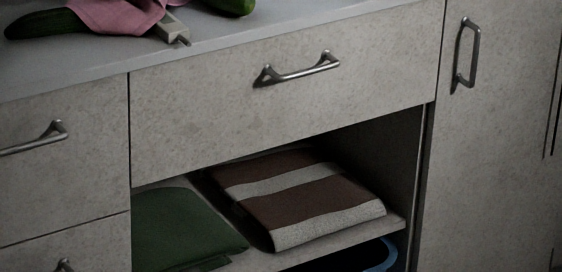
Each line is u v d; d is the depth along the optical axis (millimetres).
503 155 2525
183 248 2334
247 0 2048
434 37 2281
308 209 2467
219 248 2345
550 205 2679
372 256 2593
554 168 2631
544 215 2683
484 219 2582
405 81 2291
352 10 2135
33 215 1990
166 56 1976
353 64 2206
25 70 1900
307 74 2105
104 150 2008
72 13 1990
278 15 2088
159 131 2049
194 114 2071
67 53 1950
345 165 2646
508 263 2690
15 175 1940
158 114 2033
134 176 2062
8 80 1873
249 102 2121
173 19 2019
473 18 2312
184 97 2045
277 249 2383
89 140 1984
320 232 2426
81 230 2053
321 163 2605
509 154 2534
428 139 2404
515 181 2581
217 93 2077
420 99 2331
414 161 2439
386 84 2269
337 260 2694
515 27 2381
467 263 2616
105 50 1963
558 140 2597
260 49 2084
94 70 1918
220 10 2084
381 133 2509
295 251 2405
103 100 1965
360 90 2242
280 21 2069
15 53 1944
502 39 2377
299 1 2135
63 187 1997
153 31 2022
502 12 2345
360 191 2526
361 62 2214
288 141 2206
